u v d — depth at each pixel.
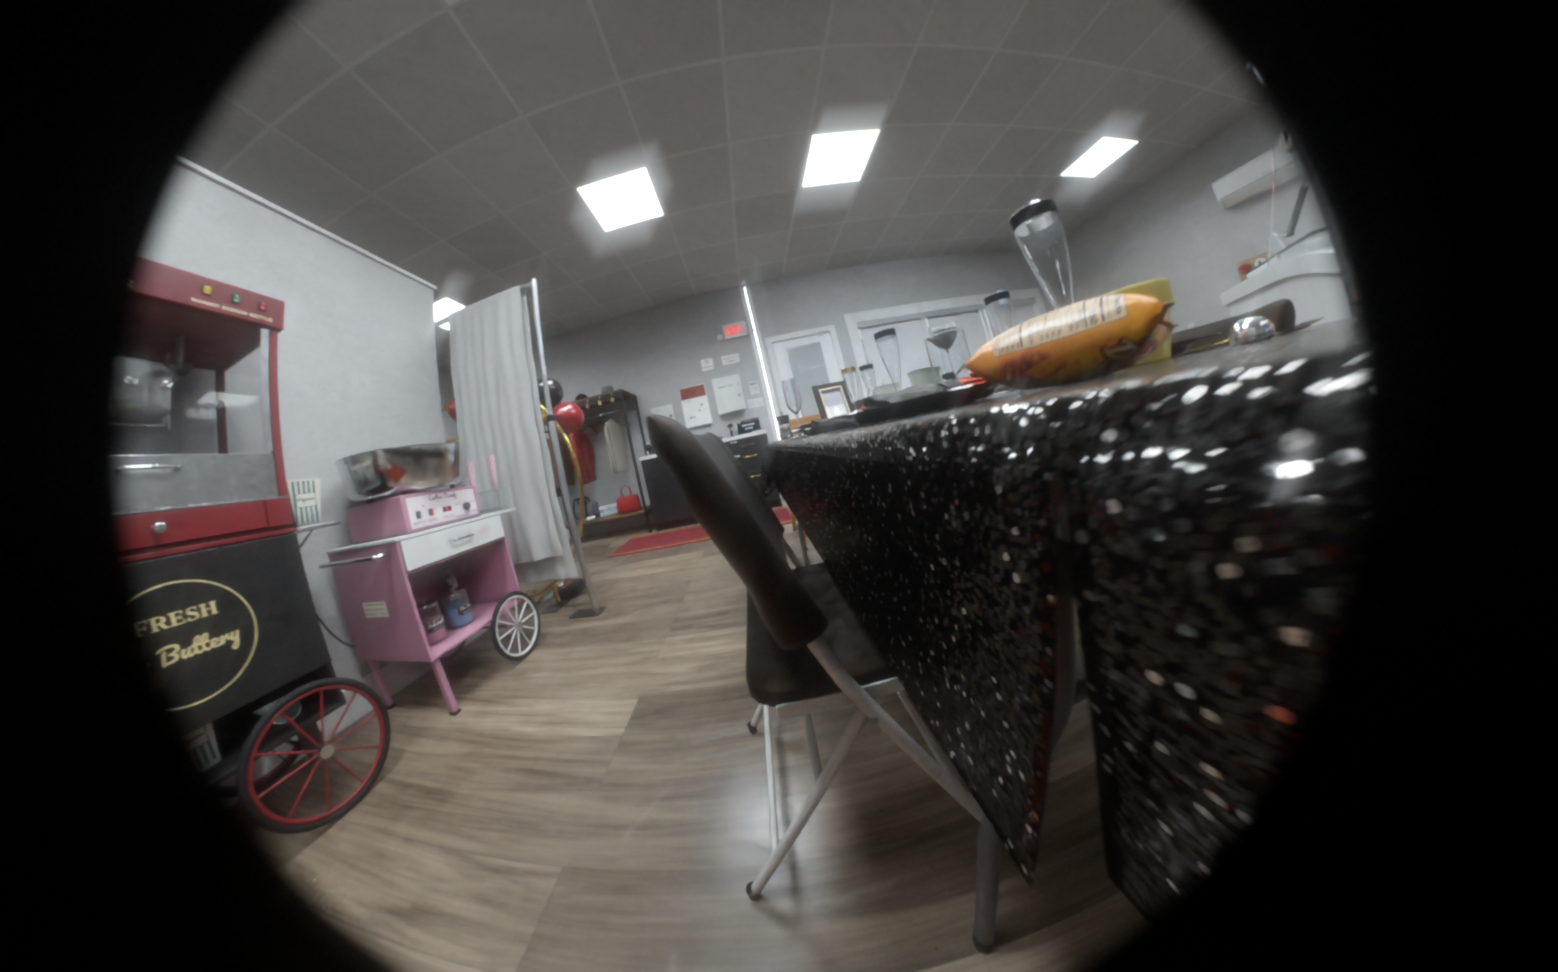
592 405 4.102
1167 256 2.515
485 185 1.710
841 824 0.444
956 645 0.162
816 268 4.103
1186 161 1.970
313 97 0.794
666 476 3.647
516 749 0.717
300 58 0.643
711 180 2.276
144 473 0.295
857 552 0.356
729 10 1.088
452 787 0.570
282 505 0.562
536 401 1.718
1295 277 0.370
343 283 1.071
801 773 0.575
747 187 2.429
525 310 1.723
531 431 1.665
